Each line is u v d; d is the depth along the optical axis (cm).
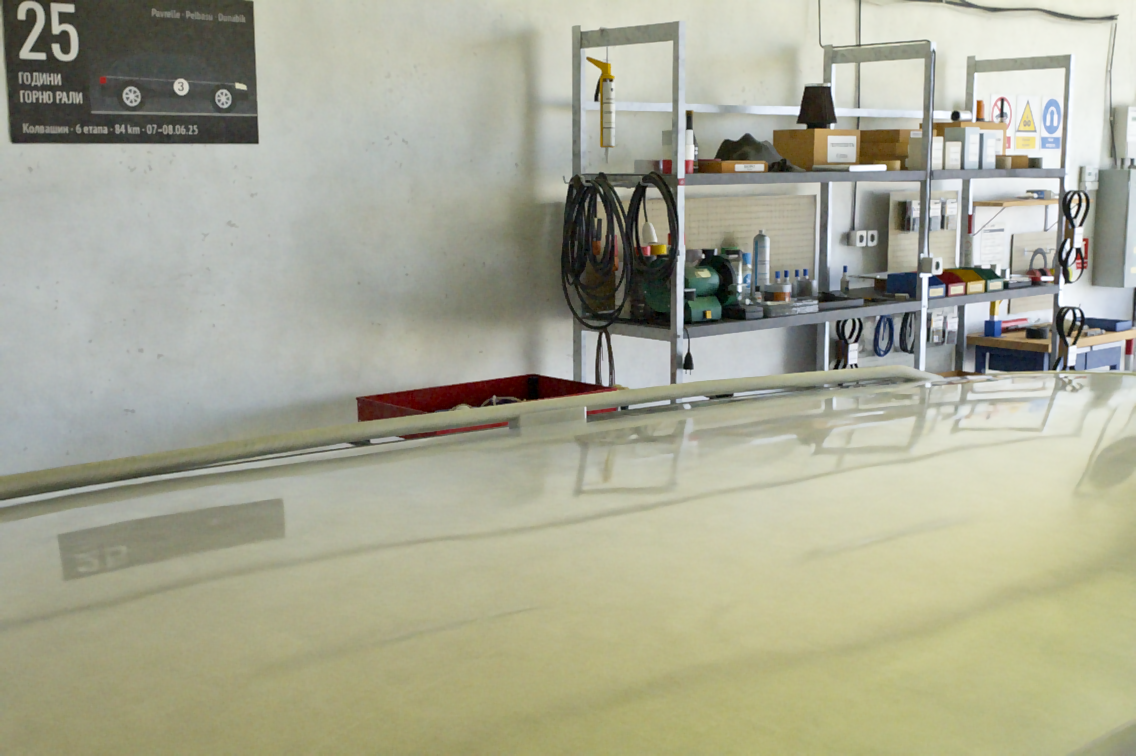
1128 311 794.9
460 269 484.5
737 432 165.2
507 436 172.3
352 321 458.3
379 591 100.2
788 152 549.6
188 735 78.0
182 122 411.7
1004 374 252.0
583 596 100.0
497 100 486.5
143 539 115.9
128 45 398.5
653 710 82.6
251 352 435.6
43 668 87.1
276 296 439.0
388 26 454.3
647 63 530.7
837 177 518.6
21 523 126.8
